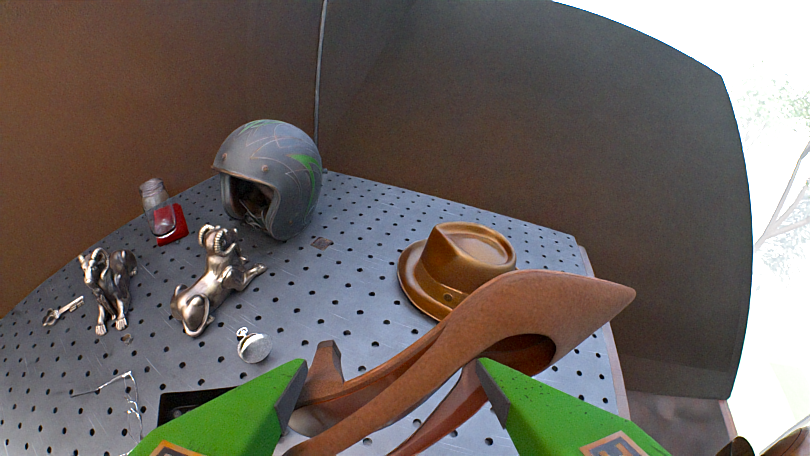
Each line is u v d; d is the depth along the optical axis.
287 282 0.485
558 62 1.731
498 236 0.543
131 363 0.239
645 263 1.313
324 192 0.820
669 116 1.513
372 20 1.650
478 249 0.496
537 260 0.678
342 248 0.603
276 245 0.570
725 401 0.944
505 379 0.104
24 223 0.207
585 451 0.053
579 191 1.475
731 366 0.999
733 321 1.081
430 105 1.743
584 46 1.754
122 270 0.334
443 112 1.716
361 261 0.577
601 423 0.063
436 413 0.140
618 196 1.434
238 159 0.437
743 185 1.282
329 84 1.533
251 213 0.594
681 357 1.121
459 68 1.803
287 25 1.016
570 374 0.392
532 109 1.647
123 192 0.566
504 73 1.748
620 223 1.394
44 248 0.284
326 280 0.511
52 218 0.308
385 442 0.278
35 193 0.237
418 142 1.680
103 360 0.213
